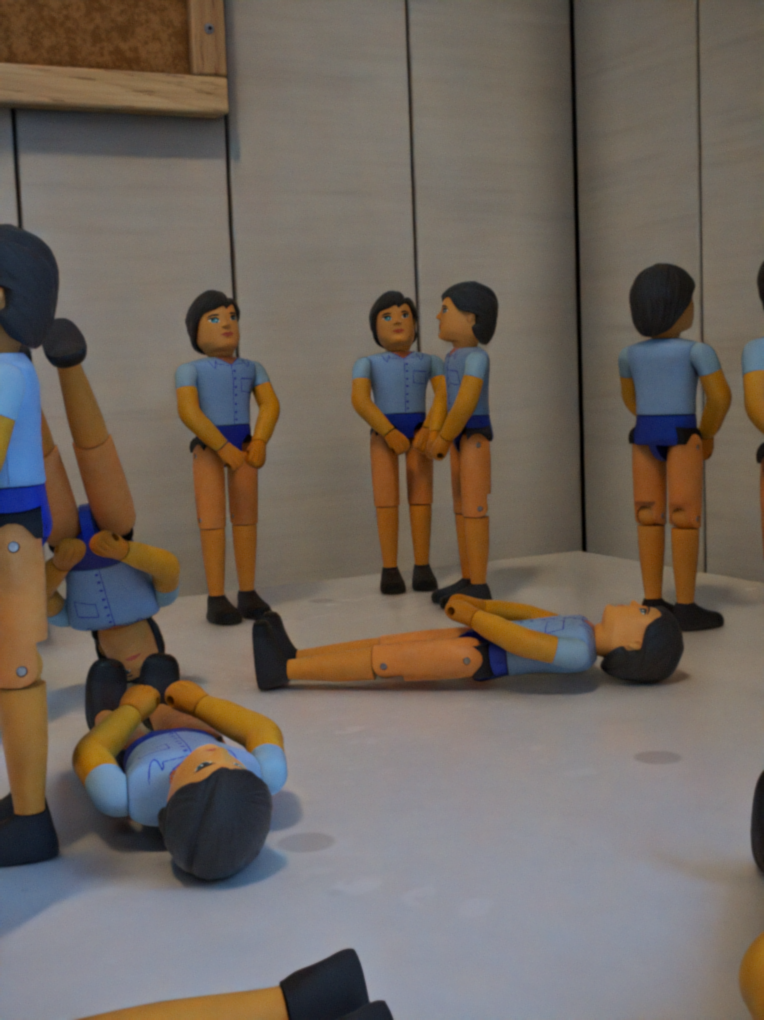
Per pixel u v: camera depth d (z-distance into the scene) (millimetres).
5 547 317
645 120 836
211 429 615
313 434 830
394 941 277
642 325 561
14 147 744
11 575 318
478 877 309
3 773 405
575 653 465
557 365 907
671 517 572
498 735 425
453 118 857
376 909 293
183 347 788
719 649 535
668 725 429
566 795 365
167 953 275
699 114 796
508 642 466
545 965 263
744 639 552
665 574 721
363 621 622
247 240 801
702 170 795
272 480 820
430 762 399
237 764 318
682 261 817
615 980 256
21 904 304
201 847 304
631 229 856
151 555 471
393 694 483
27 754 325
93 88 735
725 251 783
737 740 410
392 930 282
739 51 760
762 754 395
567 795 365
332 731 437
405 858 323
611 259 876
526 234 888
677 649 480
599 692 474
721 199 783
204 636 601
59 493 457
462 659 478
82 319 760
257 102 797
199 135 783
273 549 823
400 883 307
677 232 818
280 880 312
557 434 911
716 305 794
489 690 483
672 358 557
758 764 385
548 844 328
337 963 190
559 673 505
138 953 276
